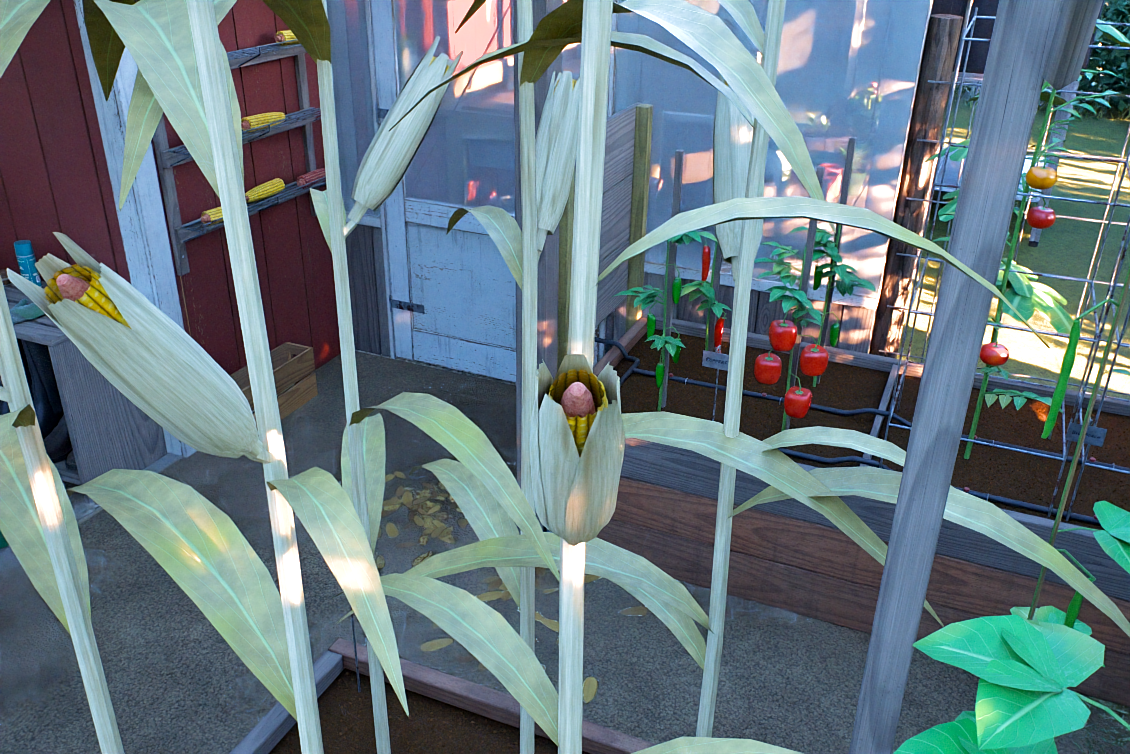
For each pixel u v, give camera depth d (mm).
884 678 929
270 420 787
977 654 610
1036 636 611
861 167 3729
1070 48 634
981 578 2476
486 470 1193
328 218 1335
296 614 872
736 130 1136
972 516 1085
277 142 3534
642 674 2520
